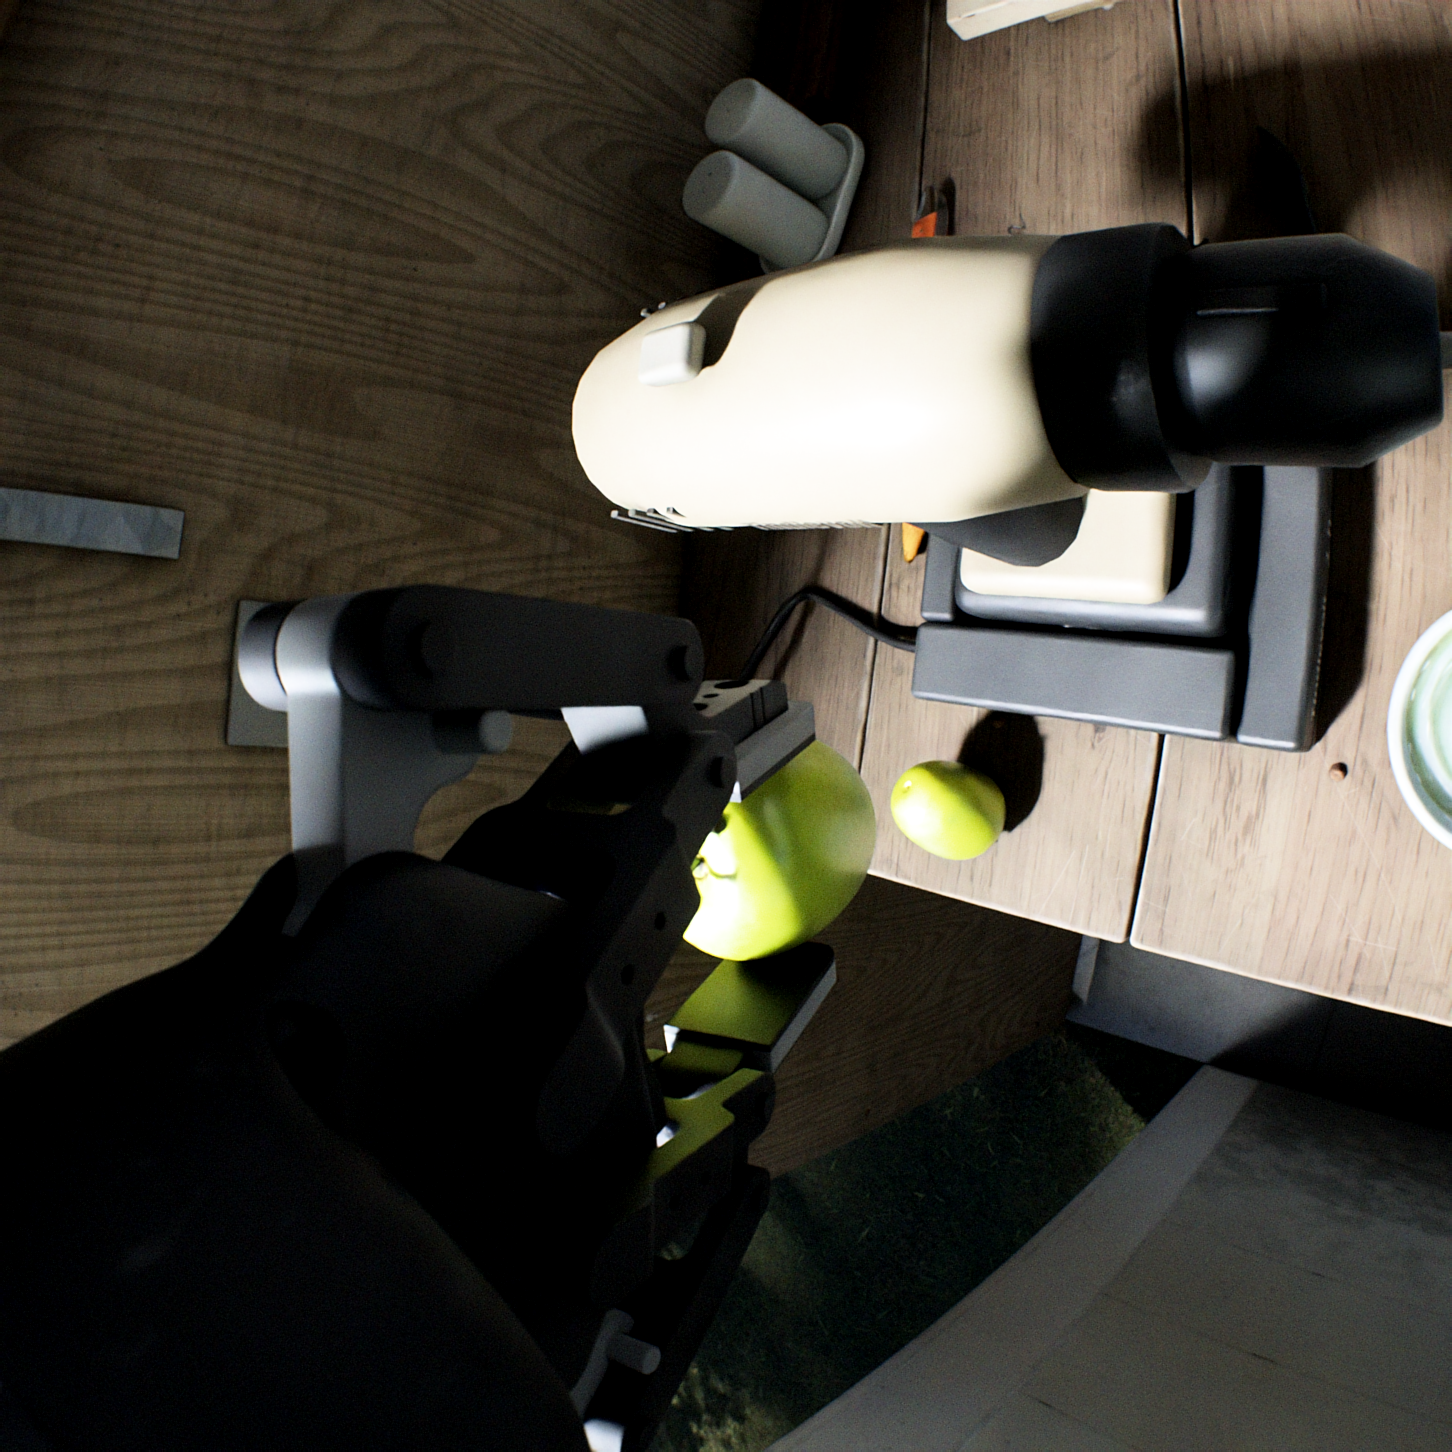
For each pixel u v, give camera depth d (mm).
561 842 116
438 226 418
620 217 499
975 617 388
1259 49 304
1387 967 279
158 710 359
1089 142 372
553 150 457
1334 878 298
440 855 478
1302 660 278
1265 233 314
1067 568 304
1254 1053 1034
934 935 877
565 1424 56
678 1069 152
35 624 313
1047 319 142
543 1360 58
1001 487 170
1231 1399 453
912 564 448
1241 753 329
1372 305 108
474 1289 56
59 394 304
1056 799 388
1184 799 345
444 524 453
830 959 179
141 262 316
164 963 370
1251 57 307
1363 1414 410
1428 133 255
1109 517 292
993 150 412
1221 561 282
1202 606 285
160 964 369
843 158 469
